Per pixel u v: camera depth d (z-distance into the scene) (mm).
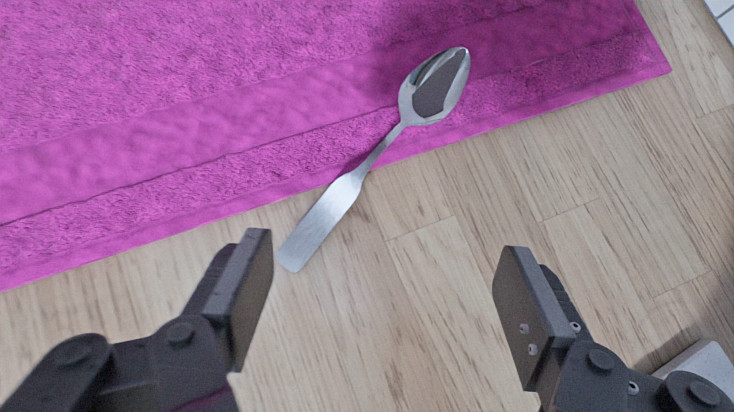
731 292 214
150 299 189
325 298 196
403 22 233
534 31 239
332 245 202
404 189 213
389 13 234
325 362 189
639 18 248
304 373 187
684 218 223
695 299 212
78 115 203
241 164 204
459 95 215
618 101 237
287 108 214
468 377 193
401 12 235
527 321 101
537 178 221
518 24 239
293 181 204
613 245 215
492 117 223
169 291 191
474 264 206
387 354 192
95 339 79
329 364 189
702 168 231
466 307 201
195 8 224
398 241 206
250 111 212
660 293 211
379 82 222
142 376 78
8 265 184
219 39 220
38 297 185
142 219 194
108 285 189
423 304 199
